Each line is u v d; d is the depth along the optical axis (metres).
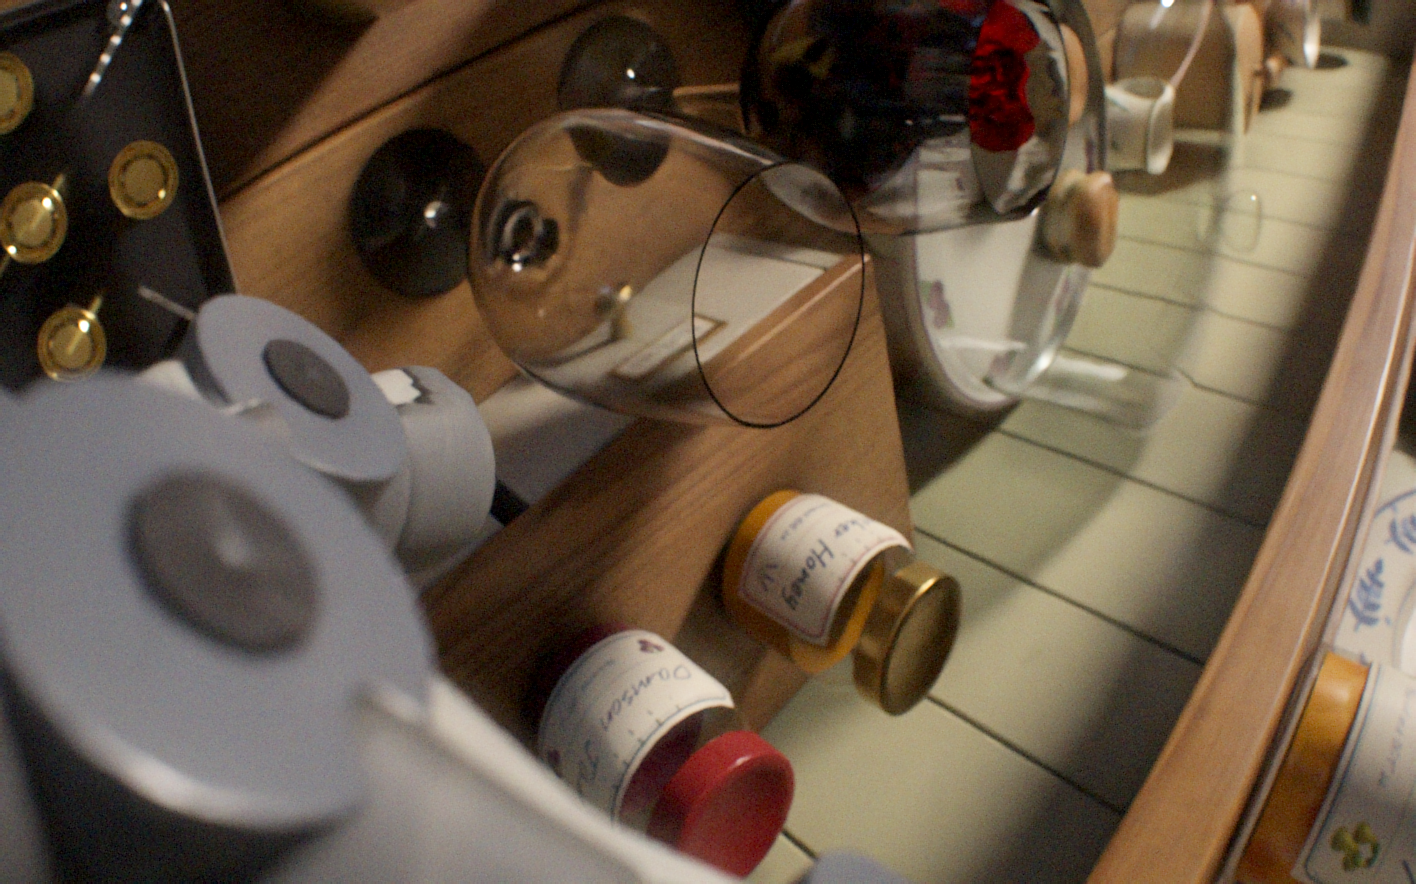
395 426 0.060
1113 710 0.358
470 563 0.288
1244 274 0.585
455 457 0.069
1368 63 0.843
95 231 0.218
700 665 0.372
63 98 0.200
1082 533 0.450
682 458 0.331
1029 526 0.469
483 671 0.293
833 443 0.394
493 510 0.372
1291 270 0.568
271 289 0.311
